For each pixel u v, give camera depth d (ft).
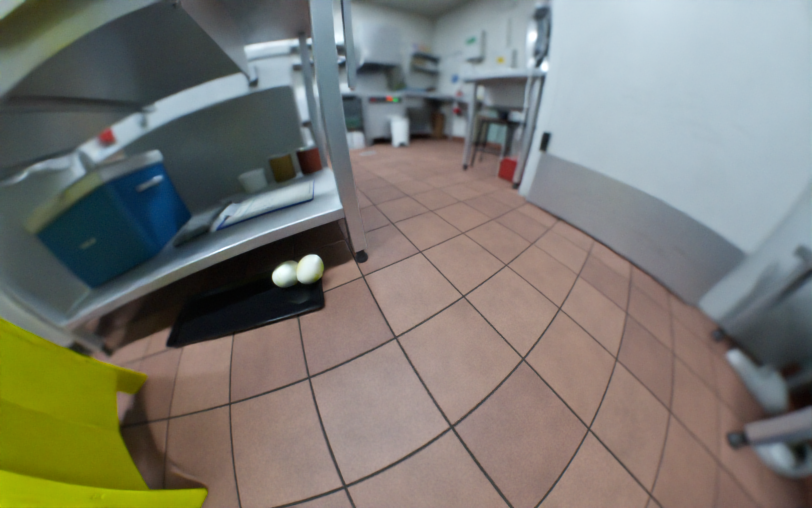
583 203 1.875
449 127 10.140
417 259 1.738
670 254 0.881
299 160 2.058
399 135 7.595
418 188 3.269
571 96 1.434
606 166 1.421
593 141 1.454
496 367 0.894
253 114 1.878
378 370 0.941
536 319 1.114
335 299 1.378
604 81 0.988
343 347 1.058
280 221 1.189
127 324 0.751
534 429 0.554
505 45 4.861
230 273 1.584
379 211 2.569
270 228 1.116
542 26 1.471
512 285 1.406
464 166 4.348
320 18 0.515
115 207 0.481
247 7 0.575
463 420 0.679
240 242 0.997
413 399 0.798
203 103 1.355
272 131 2.183
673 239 0.833
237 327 1.073
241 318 1.145
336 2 4.512
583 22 0.758
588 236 1.919
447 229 2.141
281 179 2.003
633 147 1.034
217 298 1.276
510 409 0.677
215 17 0.403
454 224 2.228
